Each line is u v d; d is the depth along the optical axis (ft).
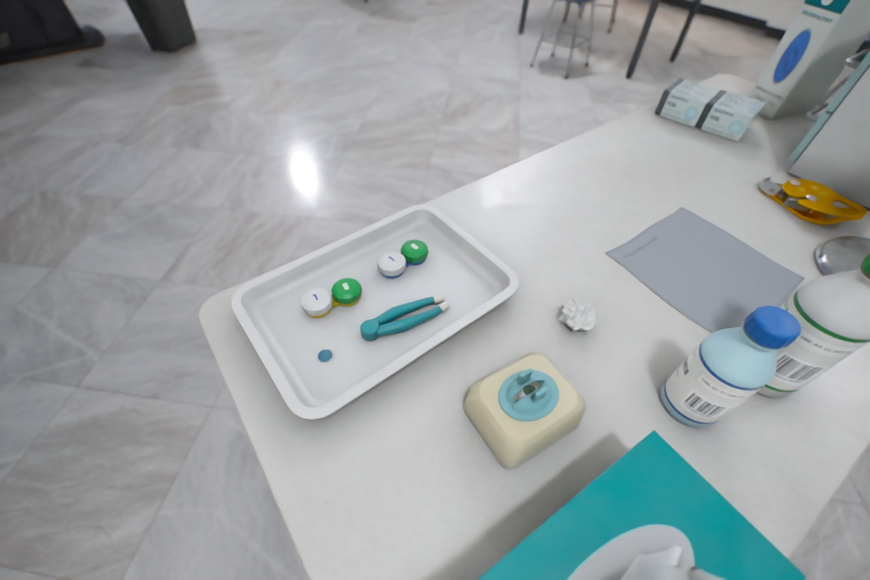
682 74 9.133
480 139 7.285
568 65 8.801
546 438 1.145
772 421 1.286
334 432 1.262
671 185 2.109
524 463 1.202
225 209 5.982
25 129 7.498
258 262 5.273
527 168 2.209
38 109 8.009
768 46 10.253
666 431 1.265
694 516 0.904
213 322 1.535
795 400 1.333
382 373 1.306
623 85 8.754
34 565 3.139
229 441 3.762
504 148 7.088
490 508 1.124
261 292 1.578
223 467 3.612
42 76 9.022
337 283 1.560
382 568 1.034
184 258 5.319
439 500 1.137
